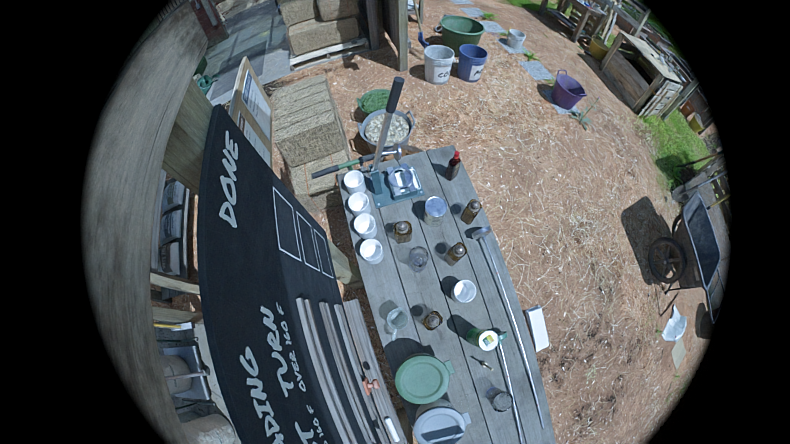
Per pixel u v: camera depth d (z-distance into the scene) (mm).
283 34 3062
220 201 262
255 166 395
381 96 2123
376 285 964
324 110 1484
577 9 3081
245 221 320
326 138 1571
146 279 107
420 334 901
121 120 87
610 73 2693
